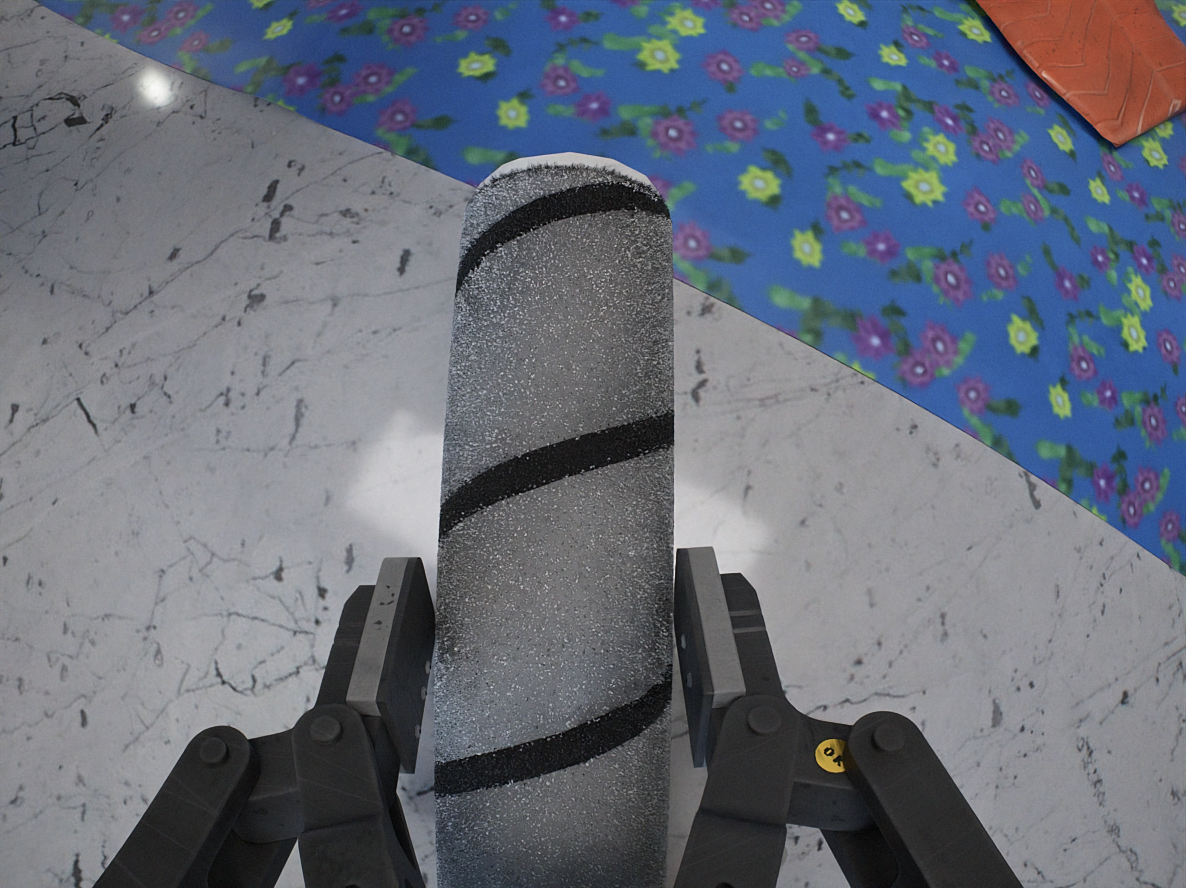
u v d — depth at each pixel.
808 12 0.223
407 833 0.106
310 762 0.094
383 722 0.109
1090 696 0.181
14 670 0.158
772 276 0.198
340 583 0.173
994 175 0.215
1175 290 0.215
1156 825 0.174
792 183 0.205
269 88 0.197
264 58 0.201
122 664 0.162
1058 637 0.184
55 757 0.155
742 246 0.199
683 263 0.197
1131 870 0.171
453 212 0.196
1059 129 0.224
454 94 0.203
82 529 0.169
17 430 0.172
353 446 0.180
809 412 0.192
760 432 0.190
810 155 0.208
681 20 0.216
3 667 0.158
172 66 0.200
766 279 0.198
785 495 0.187
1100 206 0.218
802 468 0.188
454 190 0.197
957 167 0.214
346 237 0.192
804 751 0.102
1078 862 0.170
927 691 0.179
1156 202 0.223
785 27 0.220
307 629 0.170
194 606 0.168
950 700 0.179
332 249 0.191
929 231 0.207
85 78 0.198
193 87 0.200
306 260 0.190
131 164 0.192
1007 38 0.225
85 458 0.173
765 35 0.218
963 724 0.177
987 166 0.215
